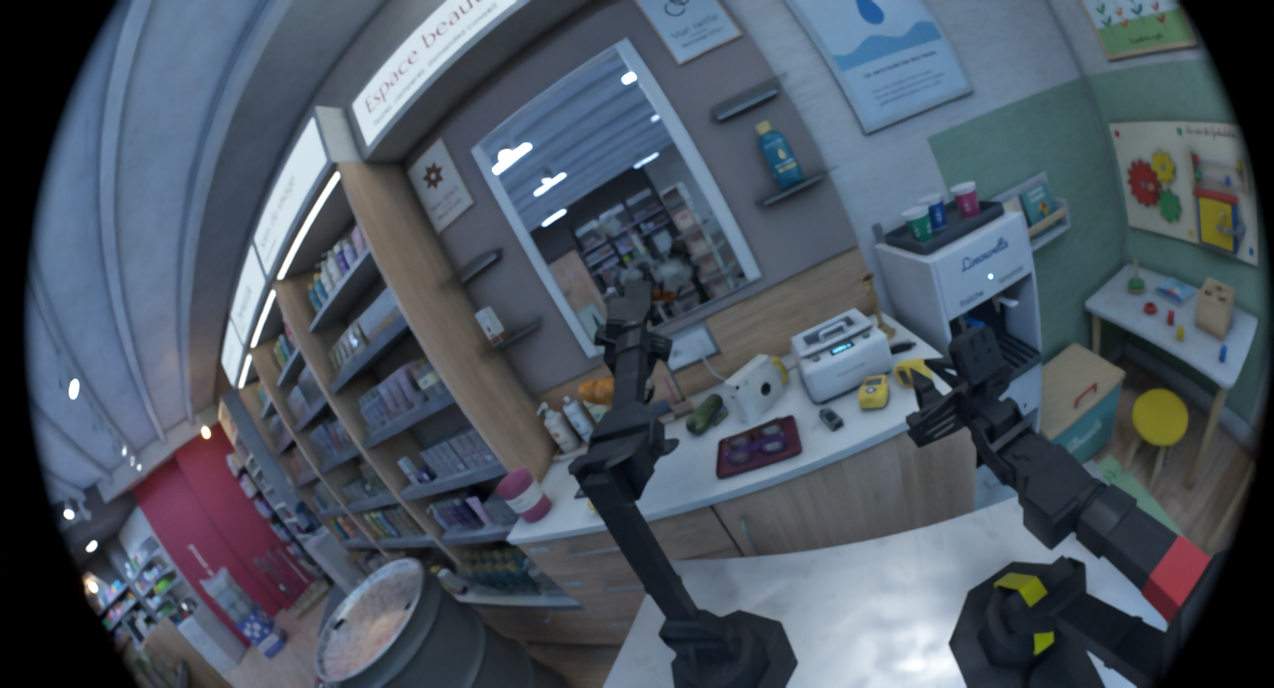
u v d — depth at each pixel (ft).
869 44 2.346
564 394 4.091
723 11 2.468
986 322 2.467
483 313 3.503
